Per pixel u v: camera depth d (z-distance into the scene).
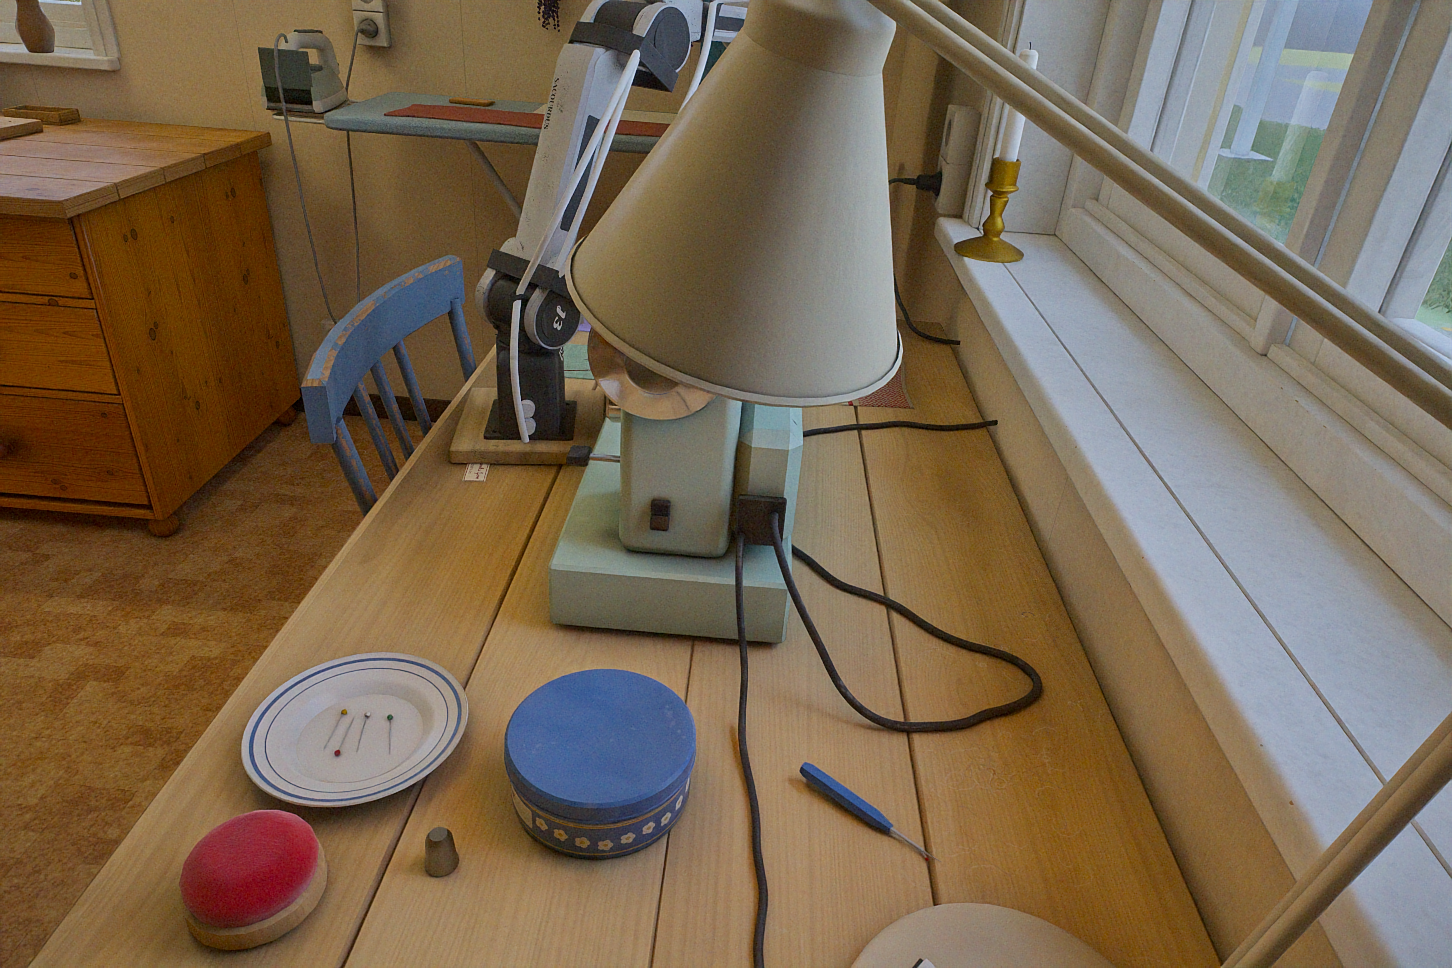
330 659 0.665
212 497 2.210
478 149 1.981
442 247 2.384
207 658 1.726
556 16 2.060
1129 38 1.093
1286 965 0.466
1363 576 0.551
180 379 2.020
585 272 0.364
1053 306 0.971
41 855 1.345
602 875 0.524
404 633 0.695
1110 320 0.942
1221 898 0.529
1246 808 0.512
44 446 1.930
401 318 1.039
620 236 0.351
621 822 0.519
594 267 0.360
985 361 1.157
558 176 0.874
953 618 0.754
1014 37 1.136
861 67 0.315
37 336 1.807
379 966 0.470
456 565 0.774
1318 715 0.441
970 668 0.701
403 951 0.477
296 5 2.124
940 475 0.967
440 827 0.516
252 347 2.302
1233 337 0.779
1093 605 0.750
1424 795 0.260
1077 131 0.266
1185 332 0.844
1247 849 0.508
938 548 0.844
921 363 1.241
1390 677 0.469
